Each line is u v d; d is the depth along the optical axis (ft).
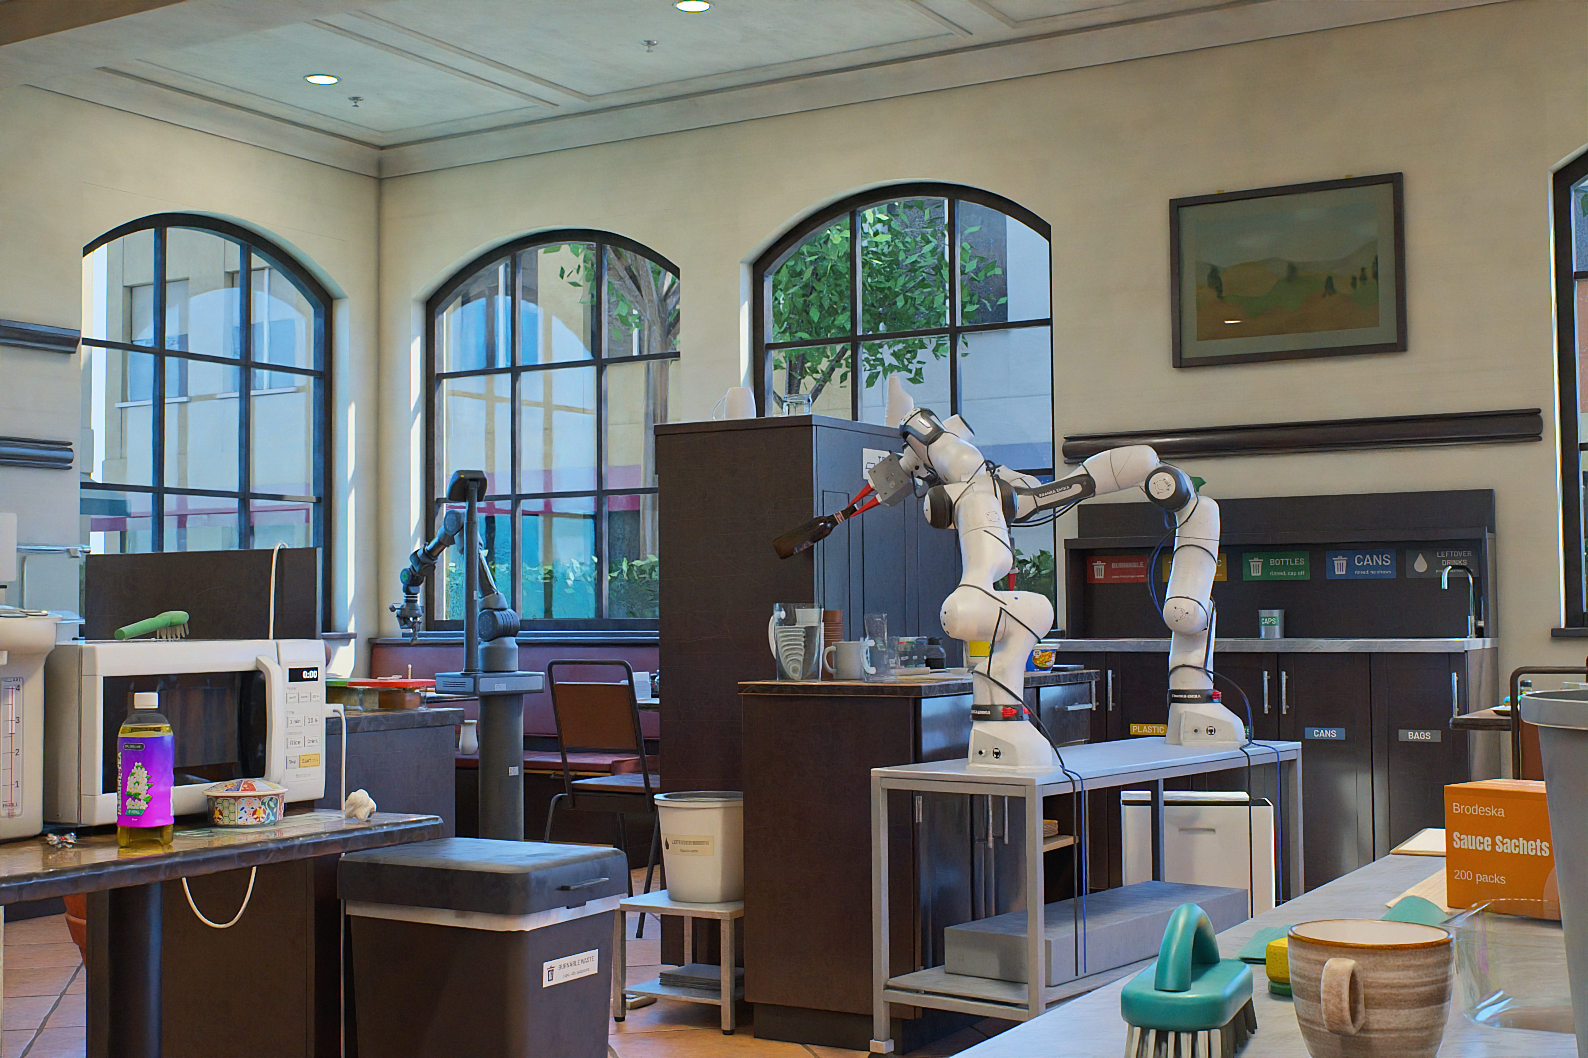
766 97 26.450
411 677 29.045
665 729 17.549
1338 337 22.459
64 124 25.028
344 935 11.282
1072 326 24.182
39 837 8.999
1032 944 13.181
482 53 24.783
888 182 25.745
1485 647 20.776
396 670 29.194
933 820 14.965
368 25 23.547
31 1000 17.149
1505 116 21.644
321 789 10.235
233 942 11.393
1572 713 3.124
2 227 24.167
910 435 15.884
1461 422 21.689
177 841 8.808
